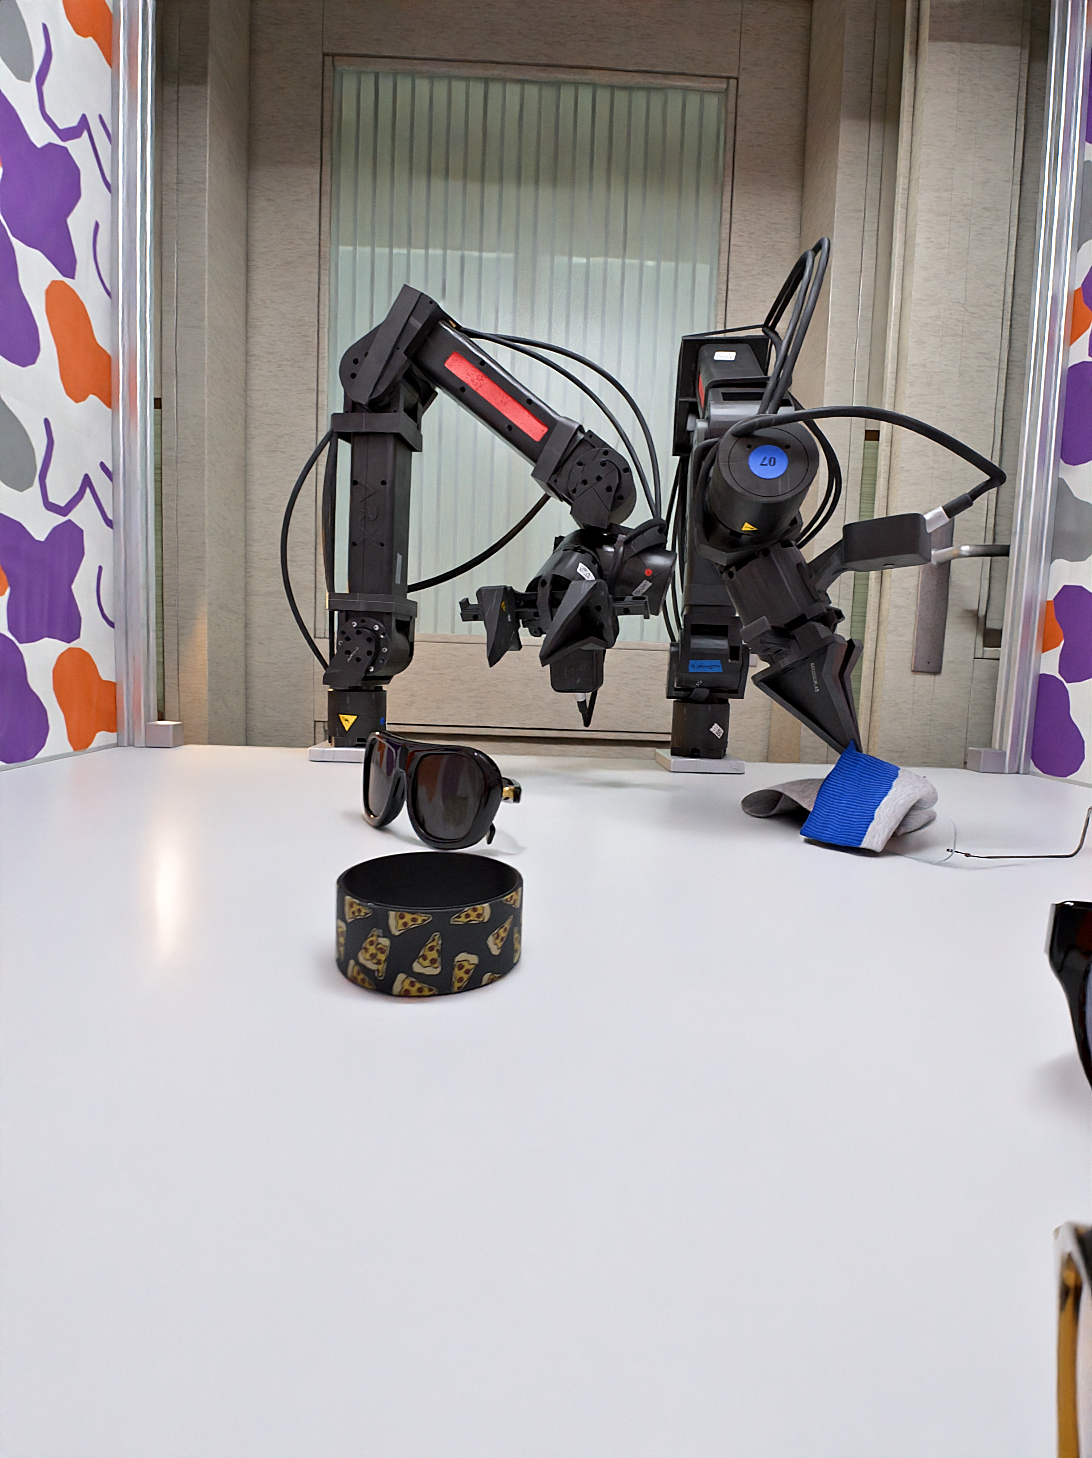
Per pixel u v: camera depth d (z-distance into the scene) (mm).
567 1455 87
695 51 1043
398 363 624
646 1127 154
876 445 979
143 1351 98
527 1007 206
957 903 316
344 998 207
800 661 440
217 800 479
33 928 248
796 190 1067
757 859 380
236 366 1037
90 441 657
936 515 407
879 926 283
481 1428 90
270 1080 165
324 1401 93
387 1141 146
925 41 814
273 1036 185
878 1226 127
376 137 1059
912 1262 119
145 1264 113
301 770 618
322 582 1115
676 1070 176
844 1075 176
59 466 614
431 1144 146
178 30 899
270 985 214
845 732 443
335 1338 102
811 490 1002
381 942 210
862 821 401
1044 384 725
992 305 839
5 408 545
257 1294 109
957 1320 108
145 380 704
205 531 965
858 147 933
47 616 606
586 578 585
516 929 232
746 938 266
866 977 235
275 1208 127
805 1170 142
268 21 1024
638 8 1035
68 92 596
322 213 1058
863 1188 137
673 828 447
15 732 572
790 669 457
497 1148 145
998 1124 158
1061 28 706
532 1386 96
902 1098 167
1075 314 716
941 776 730
